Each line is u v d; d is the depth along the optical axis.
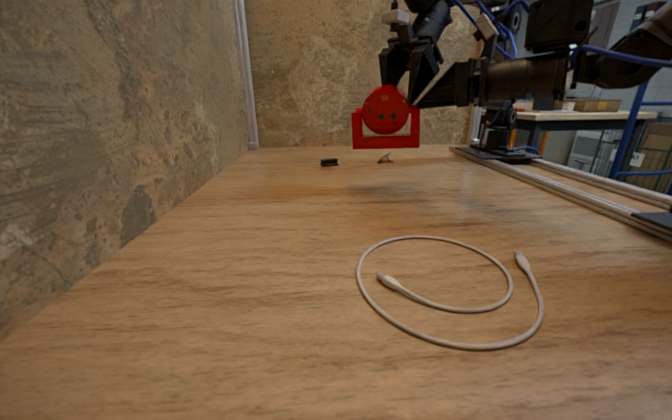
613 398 0.198
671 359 0.227
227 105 0.876
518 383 0.209
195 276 0.335
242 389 0.205
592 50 0.362
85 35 0.345
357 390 0.204
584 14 0.369
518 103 1.735
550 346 0.240
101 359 0.229
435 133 1.212
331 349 0.238
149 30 0.478
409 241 0.413
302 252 0.385
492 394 0.201
